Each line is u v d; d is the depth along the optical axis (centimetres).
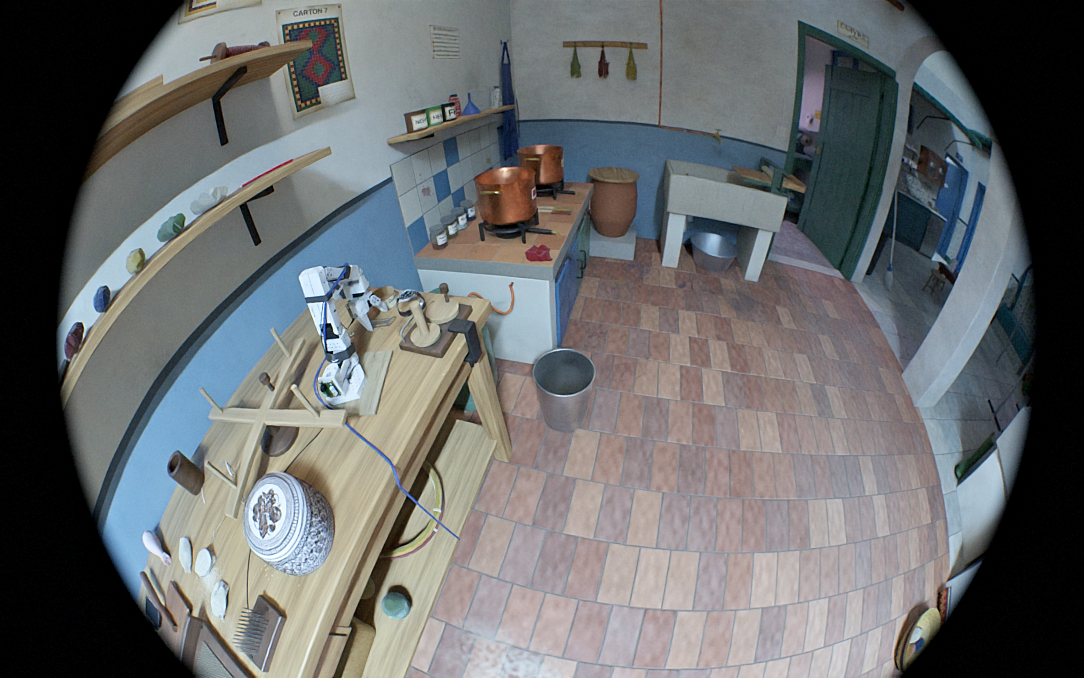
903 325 175.4
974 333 67.8
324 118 76.1
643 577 93.4
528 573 97.8
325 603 31.1
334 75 71.4
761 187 207.9
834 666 38.4
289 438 52.8
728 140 196.7
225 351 60.3
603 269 238.2
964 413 94.4
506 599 90.3
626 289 218.8
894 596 46.9
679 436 136.4
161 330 38.5
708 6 128.4
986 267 49.7
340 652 33.0
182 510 34.1
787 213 341.2
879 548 70.2
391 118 107.1
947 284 231.8
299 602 29.8
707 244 250.1
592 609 86.3
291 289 82.8
